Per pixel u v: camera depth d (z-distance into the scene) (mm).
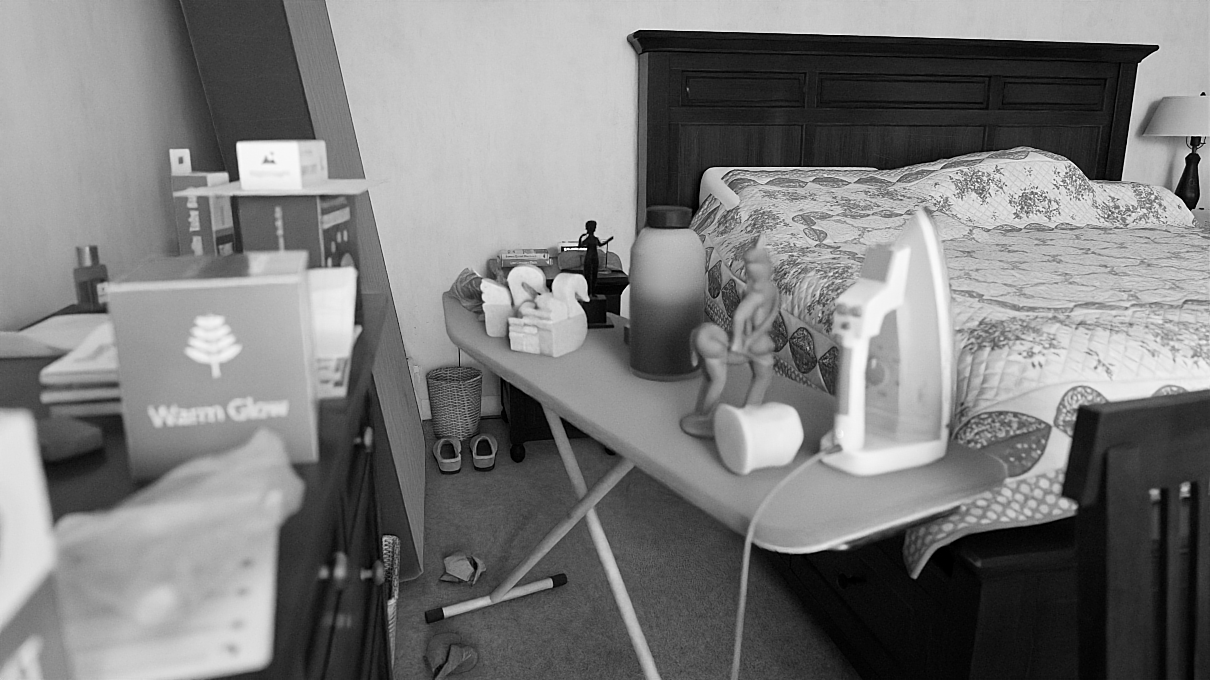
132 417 627
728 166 3236
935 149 3390
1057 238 2652
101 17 1510
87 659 419
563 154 3247
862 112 3277
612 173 3302
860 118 3282
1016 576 1264
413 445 2549
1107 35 3581
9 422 335
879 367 939
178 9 1981
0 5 1151
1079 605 738
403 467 2177
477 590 2127
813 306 1992
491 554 2308
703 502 882
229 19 1701
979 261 2204
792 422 920
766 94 3185
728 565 2250
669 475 939
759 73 3173
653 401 1179
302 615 478
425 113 3110
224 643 433
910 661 1494
